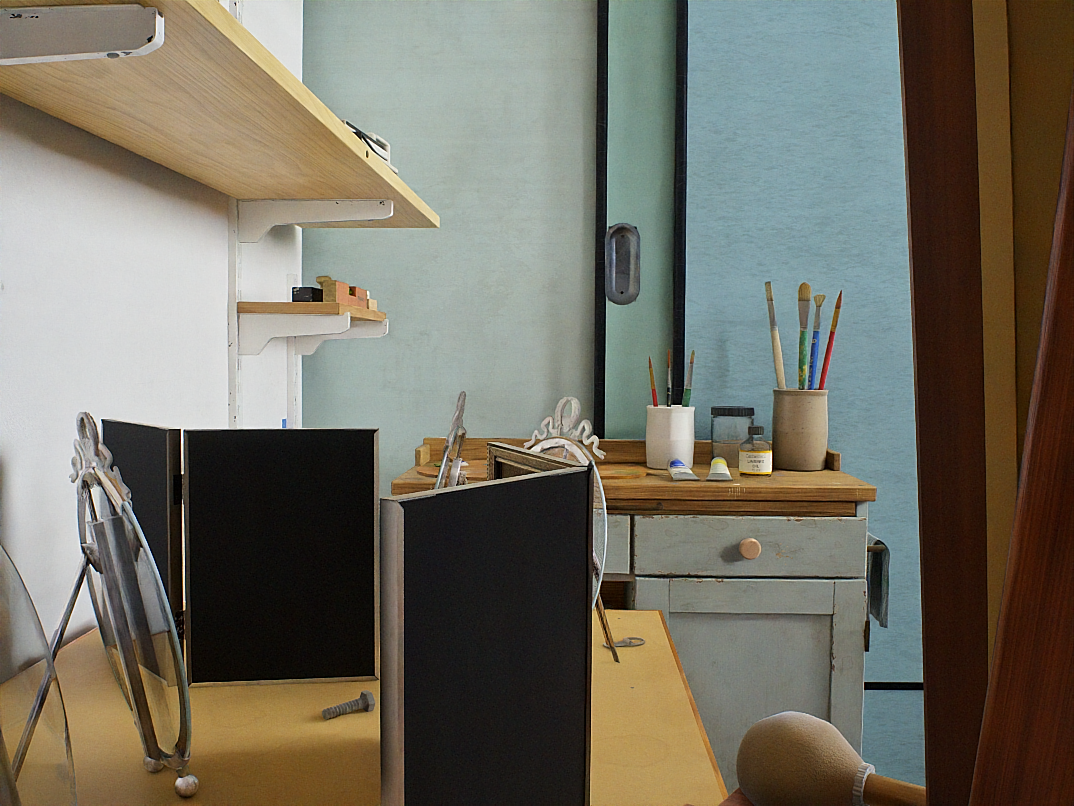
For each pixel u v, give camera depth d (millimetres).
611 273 1765
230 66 729
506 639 452
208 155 1062
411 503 397
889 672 1740
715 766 606
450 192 1796
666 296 1759
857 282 1714
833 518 1429
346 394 1819
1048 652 194
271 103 839
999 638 199
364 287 1810
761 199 1715
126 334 1066
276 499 746
